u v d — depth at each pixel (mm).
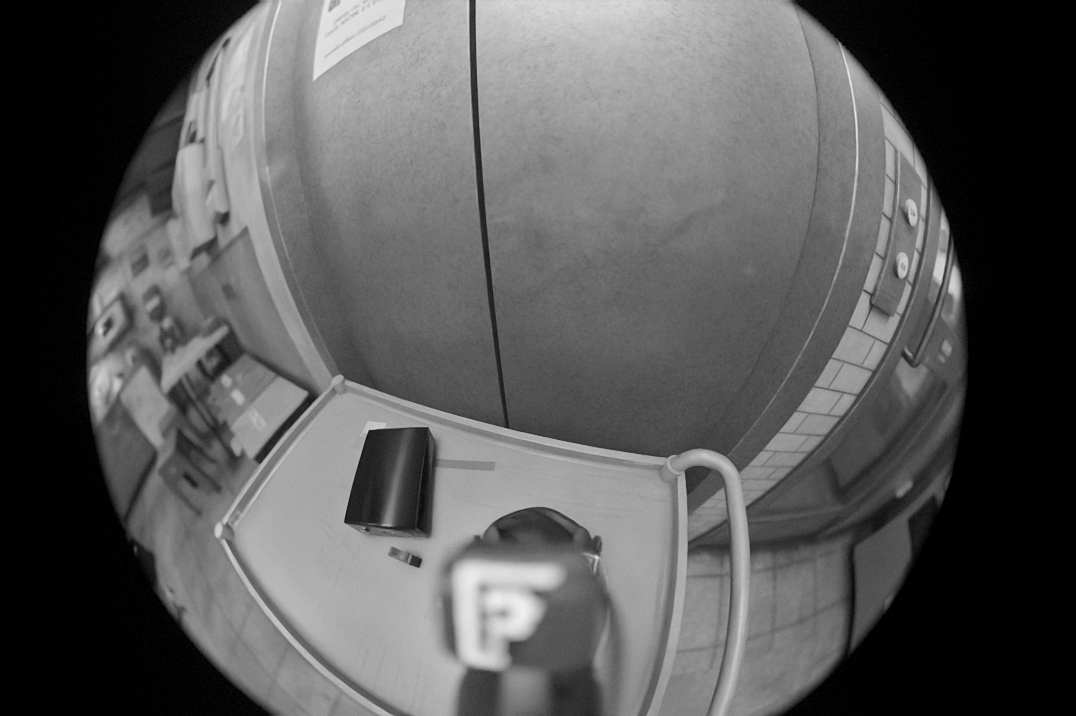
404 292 380
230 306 673
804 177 122
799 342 182
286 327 504
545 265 292
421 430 319
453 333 402
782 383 207
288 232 308
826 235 124
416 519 223
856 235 86
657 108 152
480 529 258
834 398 190
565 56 139
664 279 257
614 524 255
